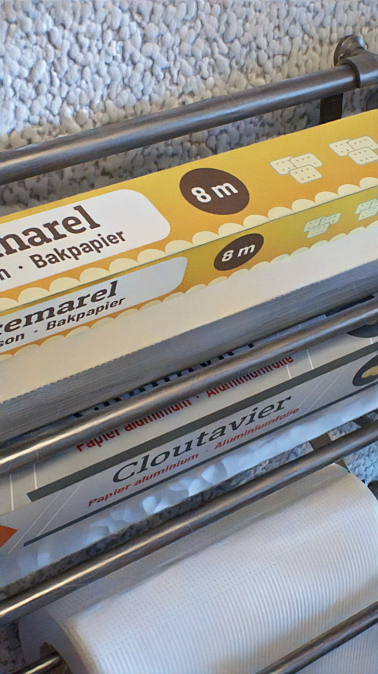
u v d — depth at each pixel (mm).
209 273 529
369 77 620
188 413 558
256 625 648
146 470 550
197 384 538
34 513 513
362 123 598
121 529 562
